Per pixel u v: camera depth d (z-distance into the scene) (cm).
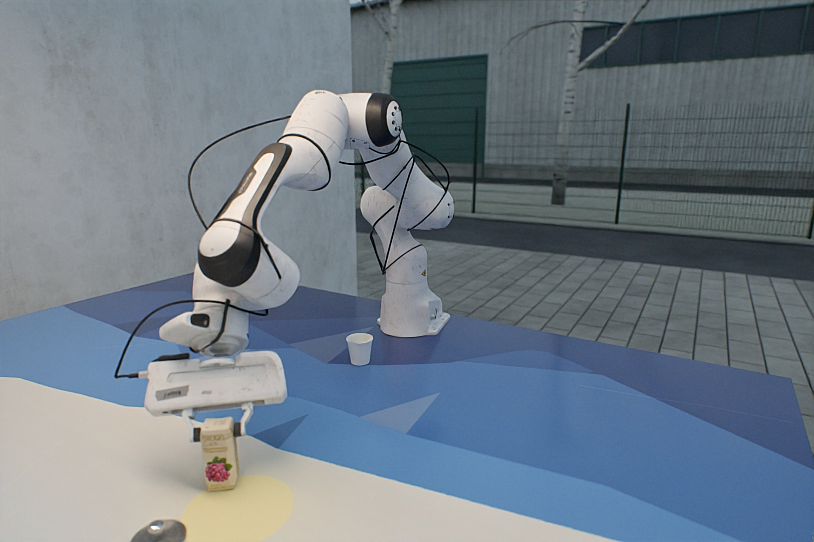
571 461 82.1
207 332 77.9
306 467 80.7
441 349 125.9
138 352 124.4
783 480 77.4
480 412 96.8
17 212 168.9
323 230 306.2
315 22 278.2
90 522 69.1
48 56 170.9
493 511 71.1
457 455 83.7
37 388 106.5
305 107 90.7
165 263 218.1
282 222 275.6
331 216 311.1
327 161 88.8
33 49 167.0
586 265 575.4
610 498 73.6
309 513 70.7
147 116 203.1
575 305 437.1
